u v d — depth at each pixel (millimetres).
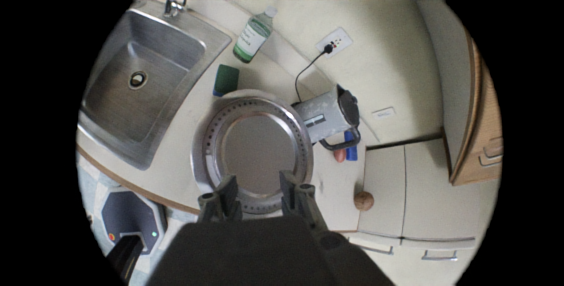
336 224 603
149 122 349
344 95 363
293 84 560
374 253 1101
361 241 1275
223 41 383
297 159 356
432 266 598
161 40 308
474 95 101
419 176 605
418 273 663
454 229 334
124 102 284
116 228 387
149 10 196
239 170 265
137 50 297
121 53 244
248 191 269
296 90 554
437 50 235
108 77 221
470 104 127
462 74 143
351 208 702
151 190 228
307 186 100
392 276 833
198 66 328
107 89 226
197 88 326
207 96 343
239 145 273
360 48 388
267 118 324
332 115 367
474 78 83
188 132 303
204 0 280
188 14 297
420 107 502
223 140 249
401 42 306
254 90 303
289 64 515
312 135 449
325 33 378
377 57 394
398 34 288
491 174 198
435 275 519
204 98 337
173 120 282
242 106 289
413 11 197
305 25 368
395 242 556
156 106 367
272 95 333
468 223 279
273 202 301
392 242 569
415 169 638
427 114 515
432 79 357
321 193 565
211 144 240
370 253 1132
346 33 356
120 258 216
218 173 236
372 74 465
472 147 172
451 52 150
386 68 417
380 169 822
